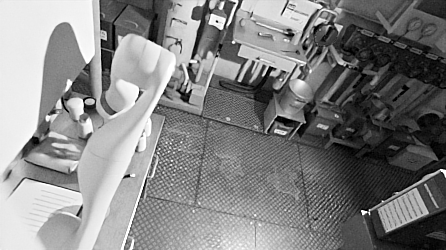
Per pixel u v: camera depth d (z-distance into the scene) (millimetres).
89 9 531
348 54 2379
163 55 496
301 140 2794
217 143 2411
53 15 413
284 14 2198
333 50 2419
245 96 2988
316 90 3143
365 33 2203
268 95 3137
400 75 2547
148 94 507
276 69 2971
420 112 2937
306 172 2516
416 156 2850
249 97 2999
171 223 1815
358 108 2560
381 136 2672
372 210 1254
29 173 915
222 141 2445
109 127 513
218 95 2856
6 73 344
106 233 867
